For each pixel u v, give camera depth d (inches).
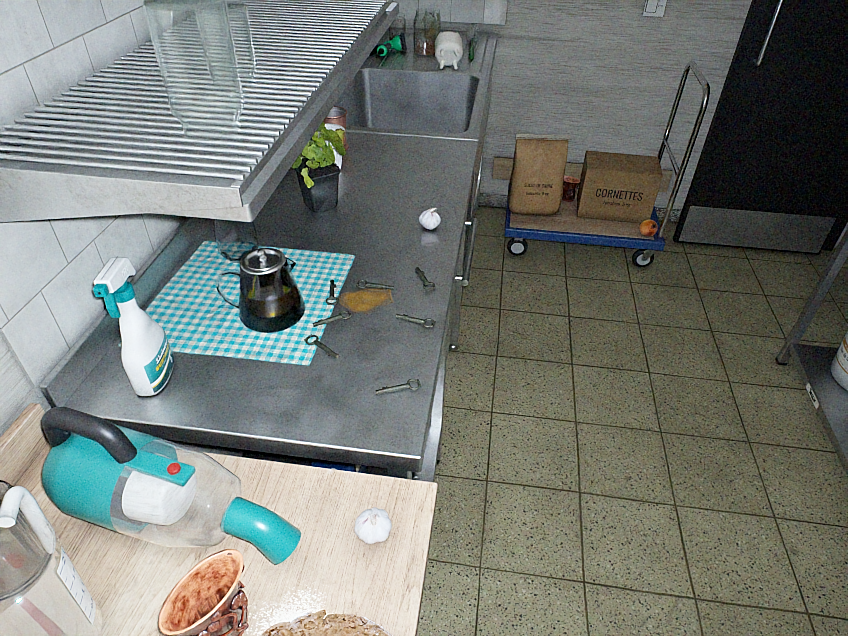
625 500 75.43
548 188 111.37
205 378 41.61
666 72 109.42
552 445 81.85
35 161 29.54
